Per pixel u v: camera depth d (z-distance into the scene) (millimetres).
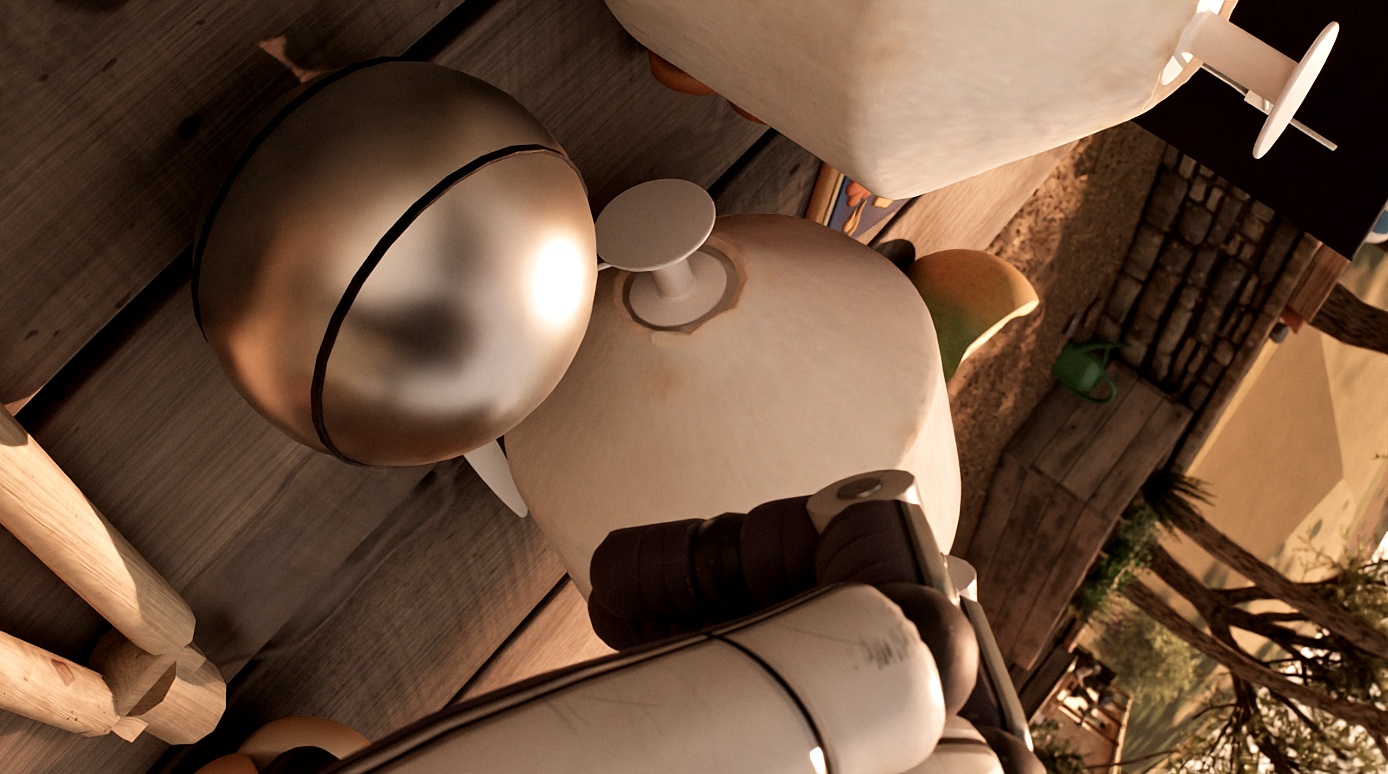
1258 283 5739
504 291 225
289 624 383
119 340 258
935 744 135
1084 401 6673
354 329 217
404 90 227
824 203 504
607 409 334
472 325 223
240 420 302
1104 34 230
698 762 119
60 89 207
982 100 237
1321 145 372
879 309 350
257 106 249
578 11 317
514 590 497
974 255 635
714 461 326
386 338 219
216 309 226
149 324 261
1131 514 7135
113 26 209
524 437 354
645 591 180
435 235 218
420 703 487
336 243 215
